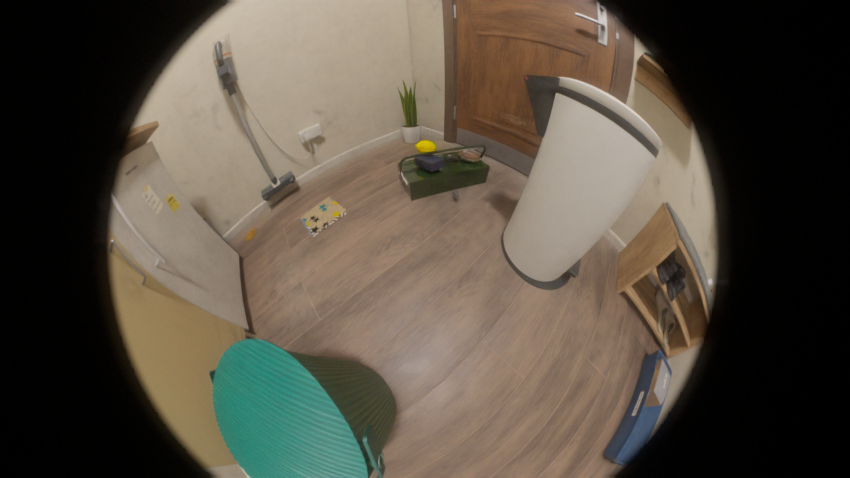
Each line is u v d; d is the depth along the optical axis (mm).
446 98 924
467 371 404
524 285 536
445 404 353
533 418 274
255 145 574
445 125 1100
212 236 450
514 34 327
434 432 302
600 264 533
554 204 333
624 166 143
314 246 691
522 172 904
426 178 734
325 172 1058
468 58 609
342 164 1095
